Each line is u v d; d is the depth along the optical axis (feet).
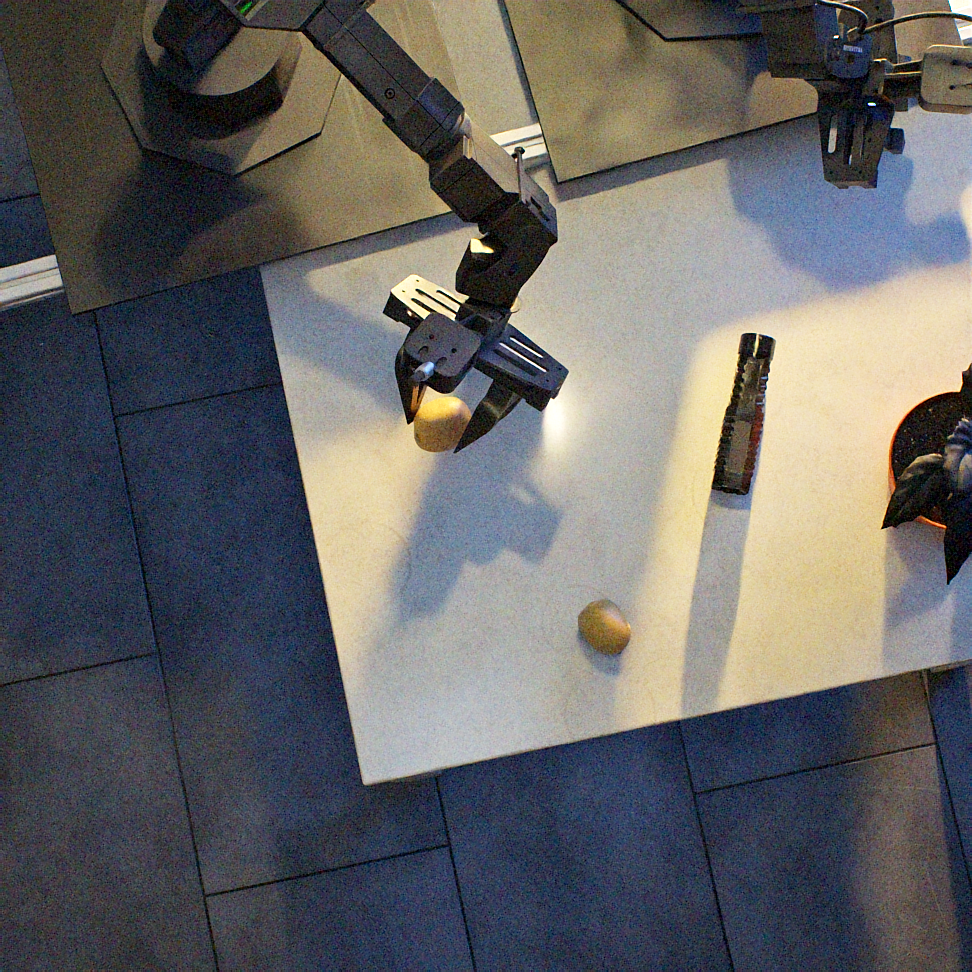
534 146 6.260
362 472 6.233
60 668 8.623
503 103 6.384
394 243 6.327
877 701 8.573
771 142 6.359
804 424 6.240
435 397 6.261
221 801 8.543
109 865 8.512
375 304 6.302
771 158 6.352
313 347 6.286
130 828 8.531
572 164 6.232
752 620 6.162
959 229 6.317
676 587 6.177
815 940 8.445
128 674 8.617
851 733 8.557
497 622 6.168
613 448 6.235
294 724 8.583
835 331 6.277
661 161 6.354
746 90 6.258
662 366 6.268
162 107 6.237
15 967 8.460
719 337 6.278
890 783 8.528
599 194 6.342
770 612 6.164
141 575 8.672
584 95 6.260
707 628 6.160
